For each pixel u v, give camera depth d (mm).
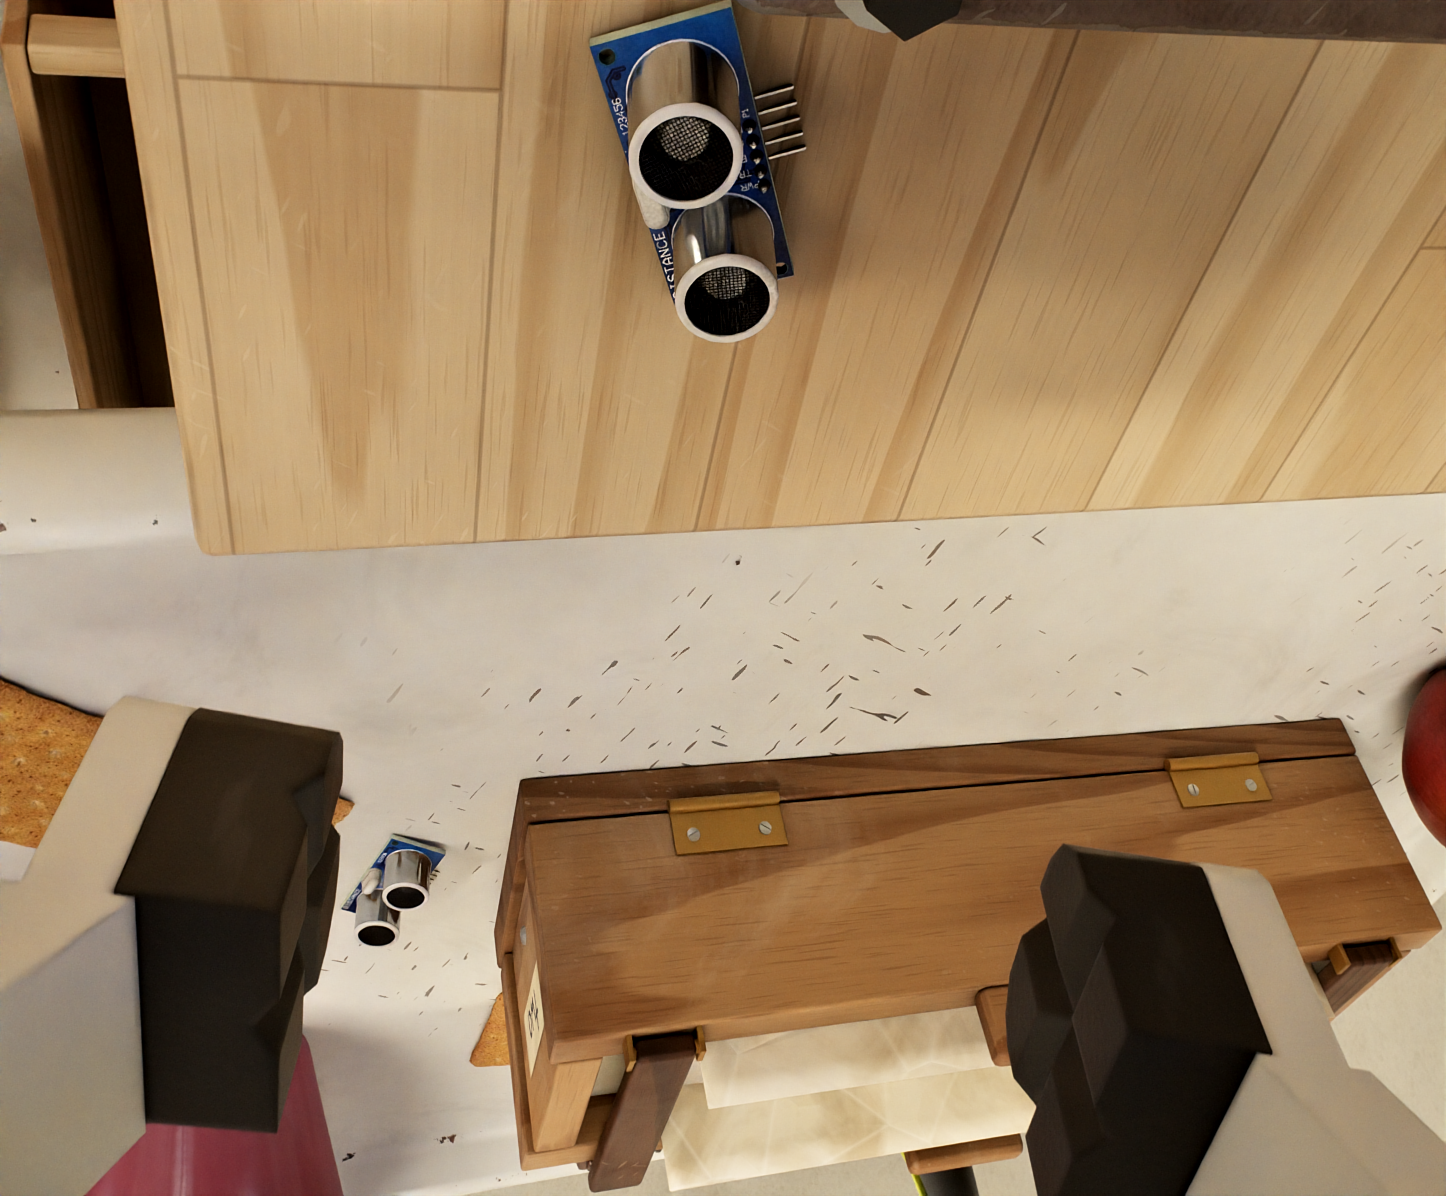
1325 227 253
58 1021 78
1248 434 291
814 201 223
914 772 514
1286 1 193
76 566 361
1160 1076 89
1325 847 538
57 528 319
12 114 620
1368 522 478
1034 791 522
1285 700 557
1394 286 268
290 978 91
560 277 223
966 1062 473
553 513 262
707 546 411
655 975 448
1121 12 188
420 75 193
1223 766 547
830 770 507
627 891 462
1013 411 270
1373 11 198
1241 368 276
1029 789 522
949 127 219
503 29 191
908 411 263
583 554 401
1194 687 534
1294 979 93
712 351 241
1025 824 512
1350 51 226
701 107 187
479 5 187
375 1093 637
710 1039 453
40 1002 76
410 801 473
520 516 261
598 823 474
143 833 84
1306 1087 86
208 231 203
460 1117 679
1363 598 514
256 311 215
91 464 328
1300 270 259
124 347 673
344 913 516
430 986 573
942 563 442
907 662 478
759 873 477
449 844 498
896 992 463
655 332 235
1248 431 291
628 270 225
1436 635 546
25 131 495
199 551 367
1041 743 535
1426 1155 84
